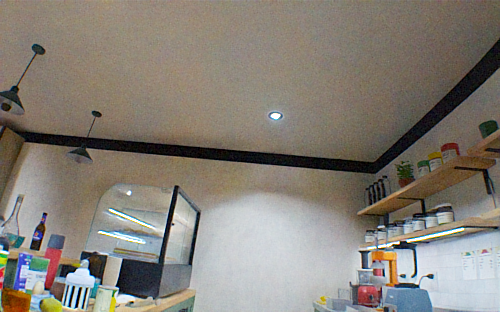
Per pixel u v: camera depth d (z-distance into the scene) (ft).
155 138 8.478
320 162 8.517
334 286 6.970
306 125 6.813
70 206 7.896
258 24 4.090
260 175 8.365
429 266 5.052
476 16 3.321
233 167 8.483
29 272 2.897
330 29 4.027
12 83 6.090
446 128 5.039
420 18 3.586
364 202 7.984
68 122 7.973
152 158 8.620
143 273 4.600
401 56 4.330
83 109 7.116
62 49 4.889
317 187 8.194
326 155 8.414
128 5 3.901
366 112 6.003
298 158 8.578
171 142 8.650
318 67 4.841
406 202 6.000
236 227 7.671
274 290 6.944
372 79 4.966
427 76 4.671
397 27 3.806
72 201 7.967
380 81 4.988
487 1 3.028
